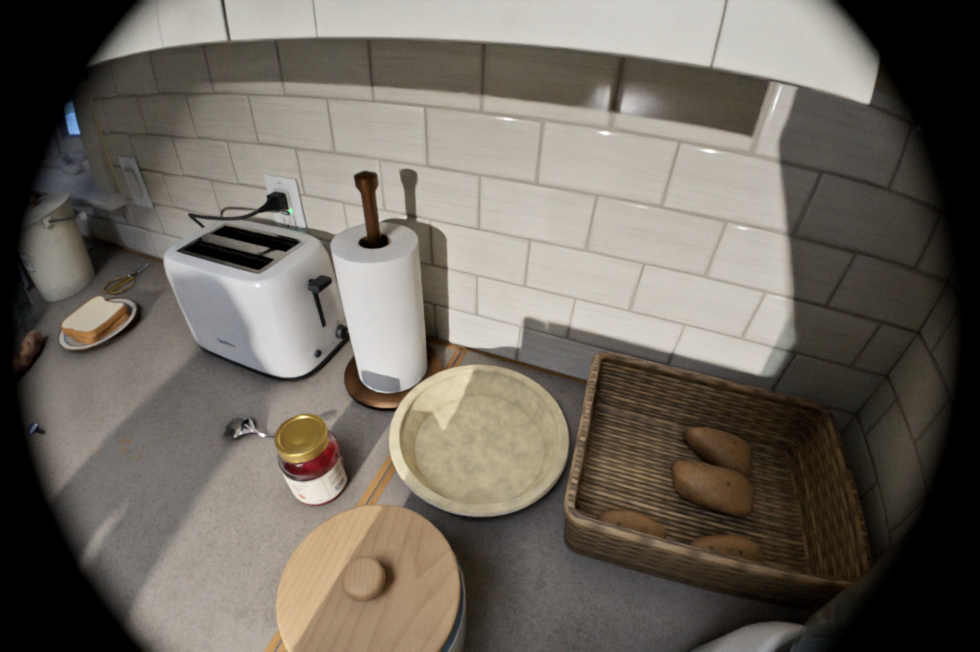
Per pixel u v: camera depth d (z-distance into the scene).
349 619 0.256
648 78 0.406
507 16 0.147
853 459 0.515
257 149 0.639
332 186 0.631
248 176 0.680
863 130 0.353
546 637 0.398
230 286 0.553
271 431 0.581
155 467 0.519
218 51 0.554
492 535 0.482
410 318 0.565
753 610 0.412
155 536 0.447
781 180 0.414
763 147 0.402
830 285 0.455
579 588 0.437
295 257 0.594
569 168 0.491
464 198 0.564
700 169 0.439
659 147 0.442
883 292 0.432
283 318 0.580
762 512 0.500
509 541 0.477
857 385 0.511
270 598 0.410
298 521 0.482
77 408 0.581
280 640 0.379
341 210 0.654
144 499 0.482
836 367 0.509
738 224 0.459
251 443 0.563
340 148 0.585
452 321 0.711
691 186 0.453
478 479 0.533
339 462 0.488
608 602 0.425
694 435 0.537
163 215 0.835
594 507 0.507
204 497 0.494
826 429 0.501
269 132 0.611
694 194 0.457
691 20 0.127
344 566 0.283
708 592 0.431
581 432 0.478
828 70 0.119
